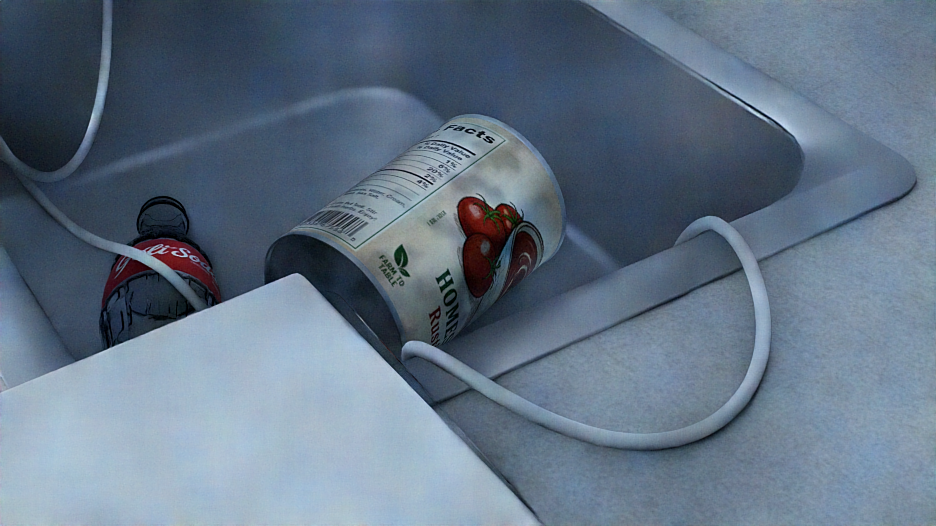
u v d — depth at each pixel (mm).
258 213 716
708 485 385
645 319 443
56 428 305
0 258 475
